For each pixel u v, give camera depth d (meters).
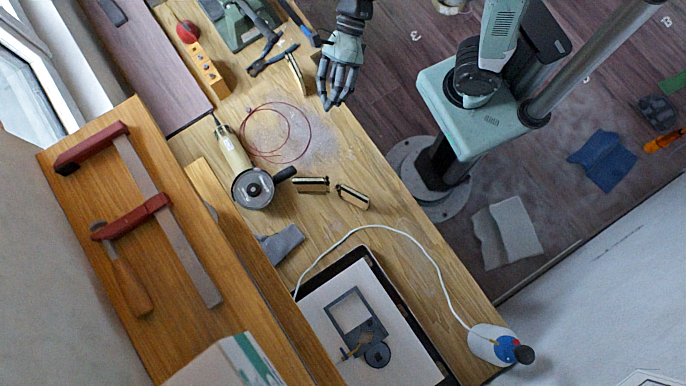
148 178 0.612
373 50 2.408
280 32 1.566
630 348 0.902
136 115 0.651
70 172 0.626
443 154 1.895
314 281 1.279
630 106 2.273
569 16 2.407
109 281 0.595
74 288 0.532
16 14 1.186
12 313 0.414
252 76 1.536
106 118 0.652
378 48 2.409
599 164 2.202
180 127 1.476
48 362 0.418
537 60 1.016
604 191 2.172
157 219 0.597
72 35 1.280
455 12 2.435
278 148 1.380
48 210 0.587
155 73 1.527
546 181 2.199
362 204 1.260
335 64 0.941
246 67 1.537
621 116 2.262
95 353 0.493
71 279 0.538
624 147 2.218
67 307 0.497
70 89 1.229
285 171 1.312
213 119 1.416
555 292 1.622
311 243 1.310
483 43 0.909
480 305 1.249
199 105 1.492
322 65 0.921
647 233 1.571
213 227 0.607
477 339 1.129
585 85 2.310
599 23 2.390
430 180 2.062
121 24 1.571
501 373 1.224
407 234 1.299
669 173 2.183
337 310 1.206
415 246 1.296
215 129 1.347
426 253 1.284
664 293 1.037
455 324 1.240
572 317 1.275
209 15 1.563
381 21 2.447
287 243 1.294
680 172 2.112
